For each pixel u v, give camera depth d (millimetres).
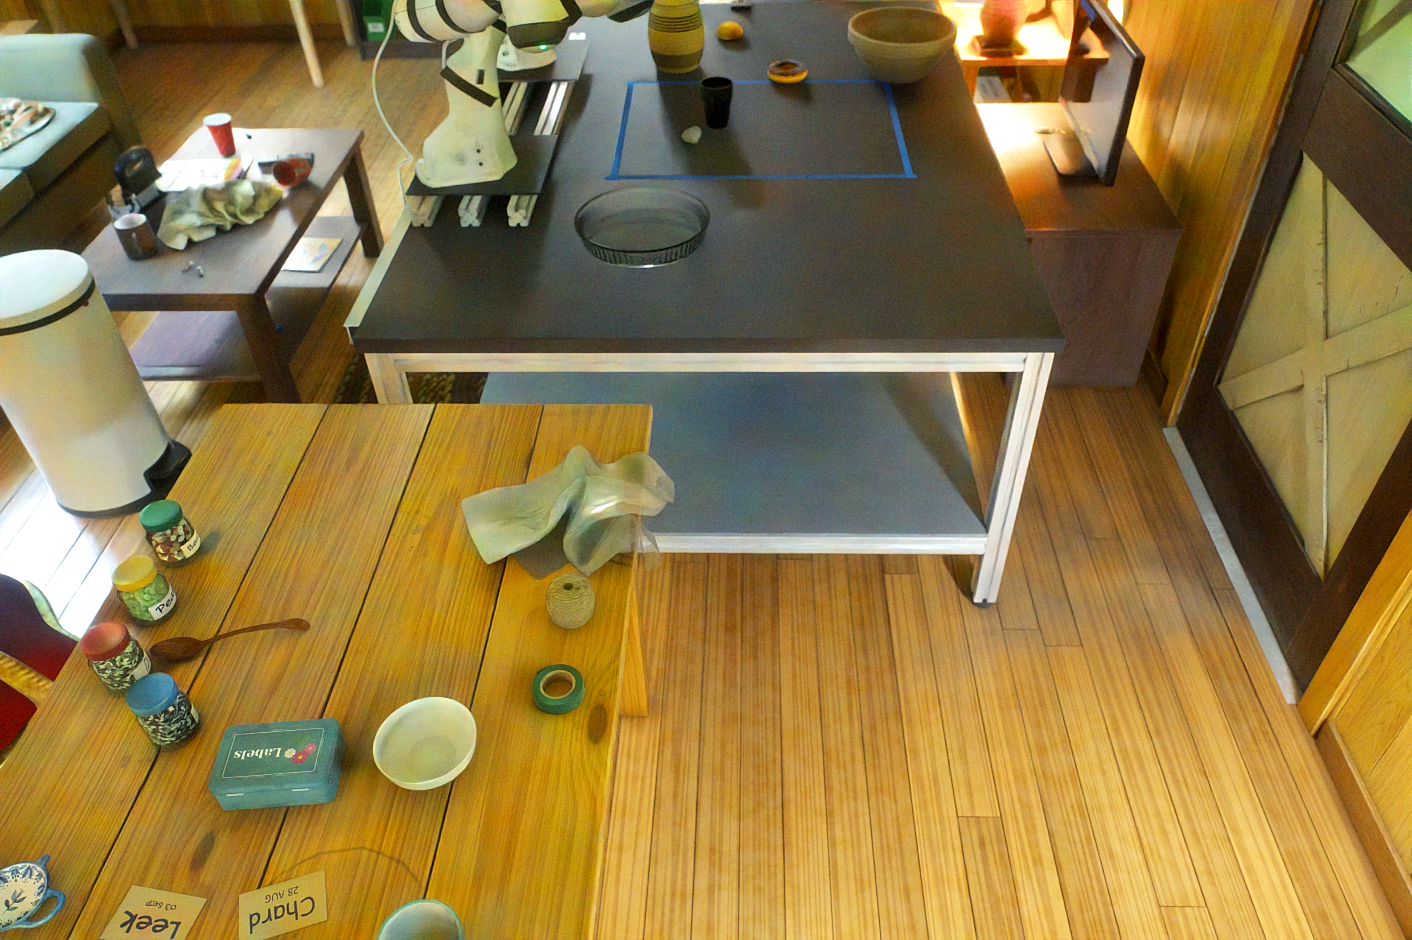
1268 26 2336
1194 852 1944
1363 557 1968
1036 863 1935
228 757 1218
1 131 3416
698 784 2073
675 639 2347
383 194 3993
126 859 1180
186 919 1124
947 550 2274
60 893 1134
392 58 5043
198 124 4518
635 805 2041
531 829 1197
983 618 2373
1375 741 1925
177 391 3084
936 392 2613
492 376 2704
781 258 2120
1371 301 1970
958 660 2287
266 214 2978
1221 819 1992
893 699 2213
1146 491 2672
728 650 2320
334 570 1507
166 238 2858
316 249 3396
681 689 2245
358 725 1308
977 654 2297
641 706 2170
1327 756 2063
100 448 2578
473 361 1988
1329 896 1877
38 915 1134
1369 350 1963
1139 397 2961
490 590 1472
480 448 1704
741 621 2381
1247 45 2434
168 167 3208
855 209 2267
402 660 1383
